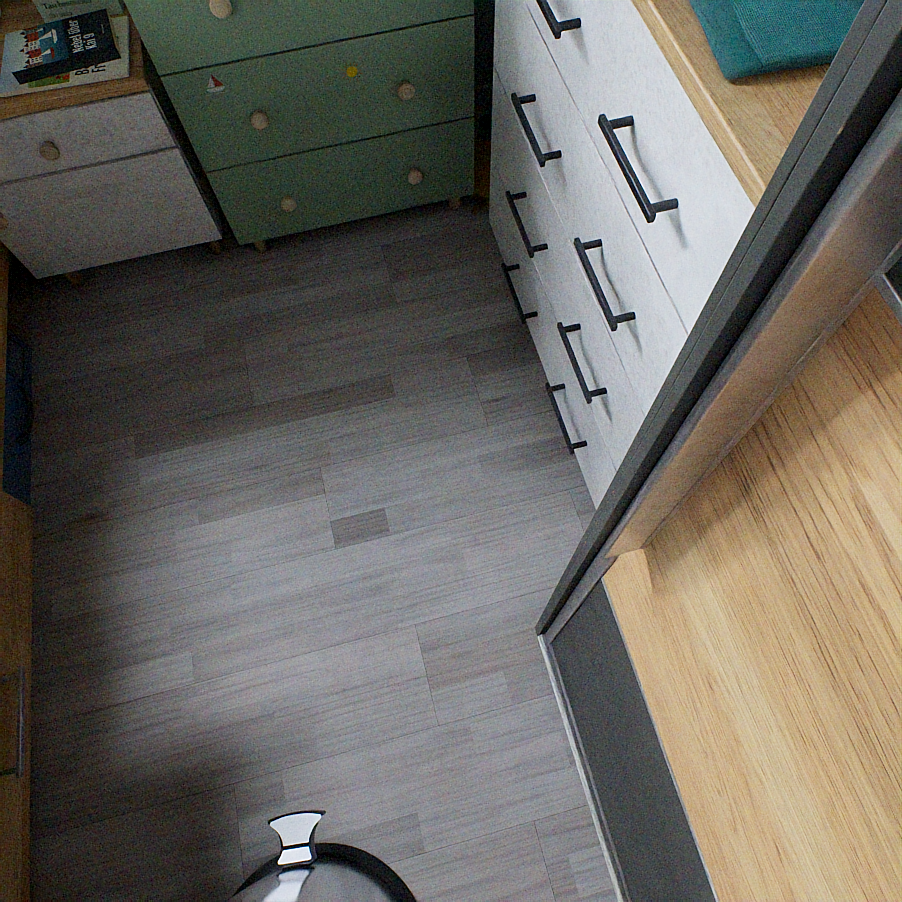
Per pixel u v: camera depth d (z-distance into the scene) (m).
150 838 1.161
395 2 1.178
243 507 1.411
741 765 0.447
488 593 1.320
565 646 1.011
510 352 1.551
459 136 1.472
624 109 0.744
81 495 1.435
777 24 0.595
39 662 1.291
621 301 0.890
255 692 1.256
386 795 1.177
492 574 1.335
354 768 1.197
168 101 1.361
